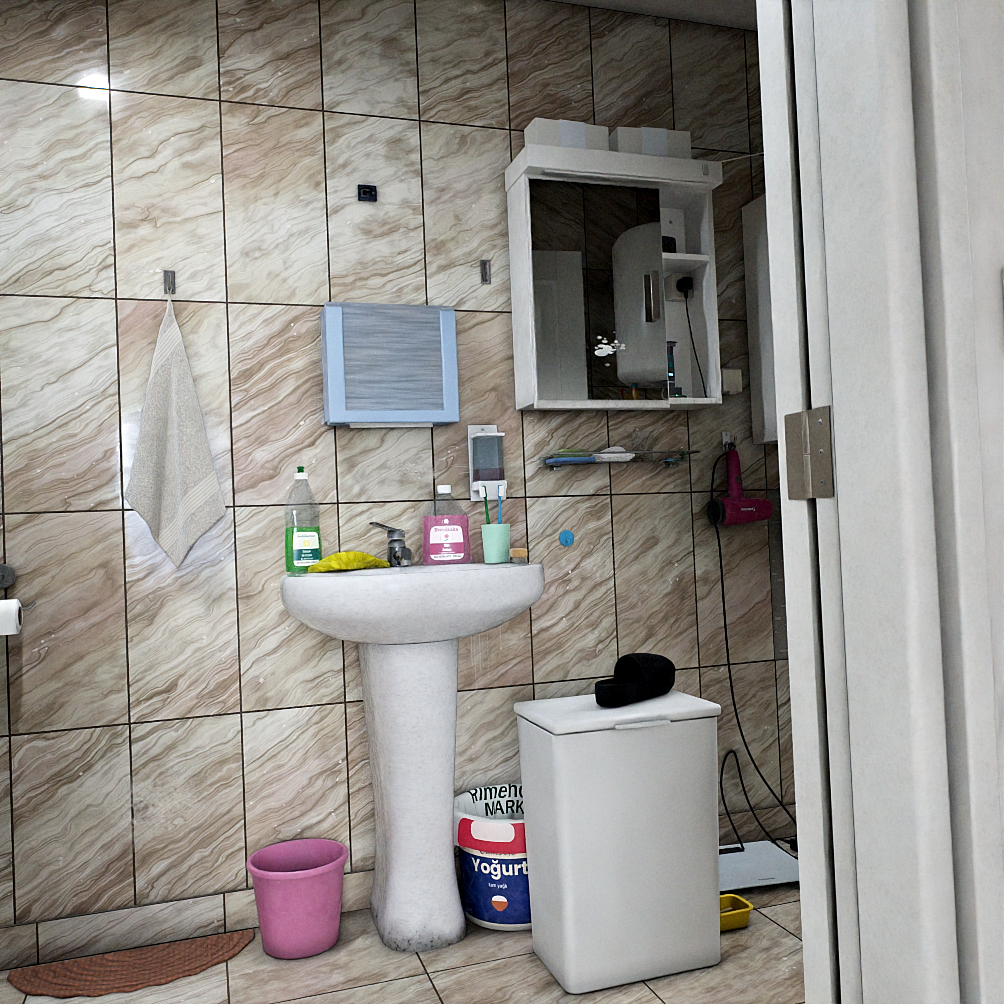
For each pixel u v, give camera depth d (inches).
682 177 96.64
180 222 87.86
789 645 38.84
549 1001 71.65
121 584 85.10
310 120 92.04
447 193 96.21
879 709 33.01
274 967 79.21
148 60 87.48
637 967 73.95
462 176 96.79
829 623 36.24
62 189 84.75
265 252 90.22
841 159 34.00
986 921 31.01
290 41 91.72
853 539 34.04
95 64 86.02
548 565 98.22
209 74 89.18
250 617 88.56
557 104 100.46
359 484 92.27
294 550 86.66
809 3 36.19
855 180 33.31
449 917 82.46
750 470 106.34
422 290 95.02
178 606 86.57
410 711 81.43
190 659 86.73
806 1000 38.51
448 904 82.69
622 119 102.85
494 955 79.72
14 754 81.87
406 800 81.85
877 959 33.53
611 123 102.41
